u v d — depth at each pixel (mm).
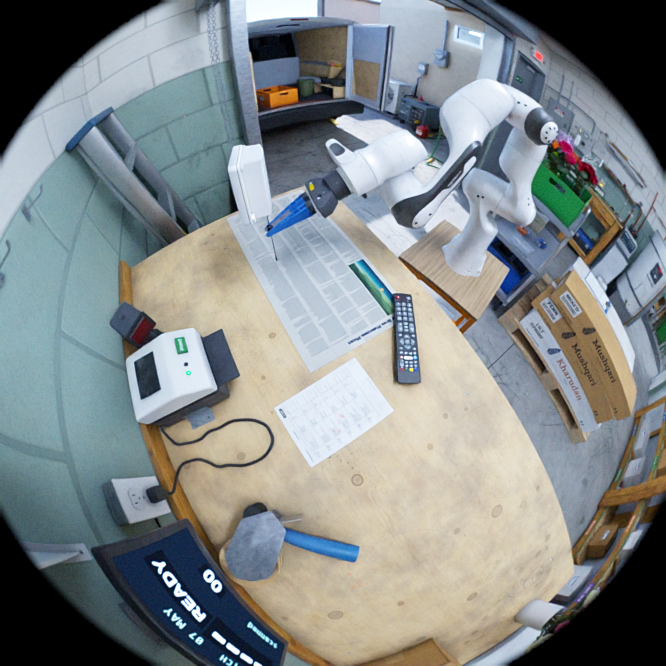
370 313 572
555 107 997
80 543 97
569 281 945
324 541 346
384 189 475
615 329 958
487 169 2361
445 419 473
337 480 427
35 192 159
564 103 828
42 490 92
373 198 2053
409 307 560
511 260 1484
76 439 217
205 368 408
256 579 284
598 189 1204
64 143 219
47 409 177
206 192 1109
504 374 1387
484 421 468
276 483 422
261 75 2436
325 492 417
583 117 714
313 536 356
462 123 311
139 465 340
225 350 458
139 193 564
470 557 338
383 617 282
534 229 1268
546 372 1296
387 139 372
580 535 749
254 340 543
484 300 807
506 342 1481
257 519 345
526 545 323
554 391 1301
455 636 206
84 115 275
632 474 621
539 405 1289
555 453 1137
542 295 1139
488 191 549
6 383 97
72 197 338
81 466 198
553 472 1081
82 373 298
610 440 1081
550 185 777
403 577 332
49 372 208
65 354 264
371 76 1635
